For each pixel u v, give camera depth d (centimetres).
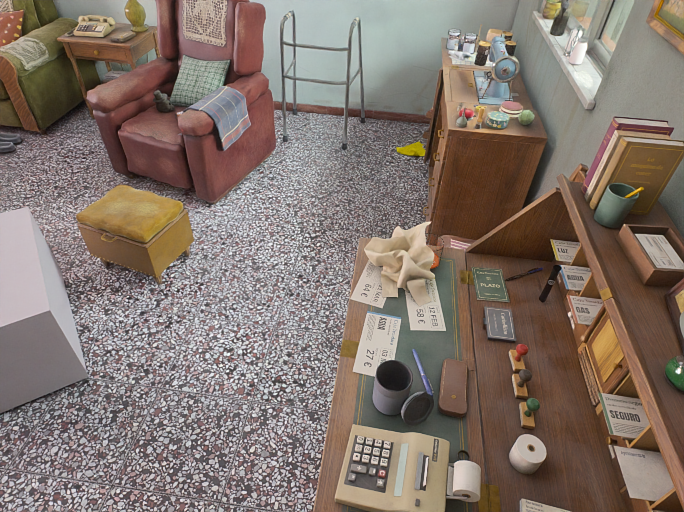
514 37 324.0
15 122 344.0
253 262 257.2
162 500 164.8
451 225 251.9
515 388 114.1
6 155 330.6
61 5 369.3
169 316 226.7
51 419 185.8
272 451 178.9
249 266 254.8
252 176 321.7
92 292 236.8
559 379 118.4
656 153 111.3
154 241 224.5
